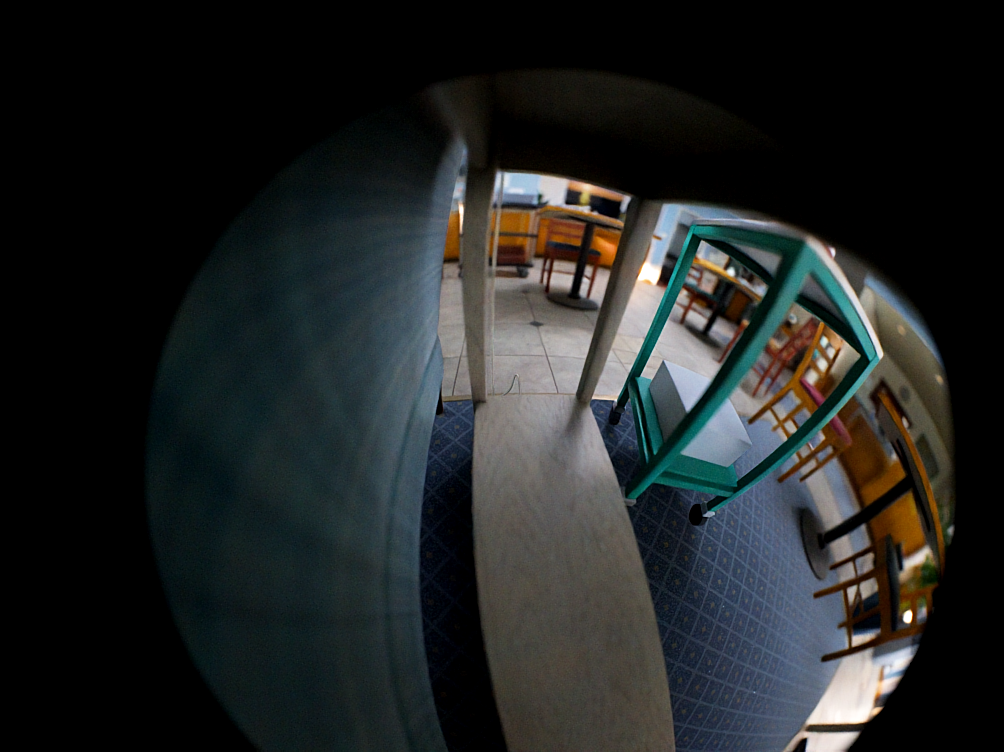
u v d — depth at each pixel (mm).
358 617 125
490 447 449
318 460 103
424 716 166
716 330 2414
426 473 599
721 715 283
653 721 202
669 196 129
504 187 1765
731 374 230
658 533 605
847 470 1335
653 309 2030
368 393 171
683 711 315
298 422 79
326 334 87
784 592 517
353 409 147
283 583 55
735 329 3388
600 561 360
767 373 1135
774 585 534
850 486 1246
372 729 63
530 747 172
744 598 508
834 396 184
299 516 81
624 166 118
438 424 697
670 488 698
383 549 226
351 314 108
